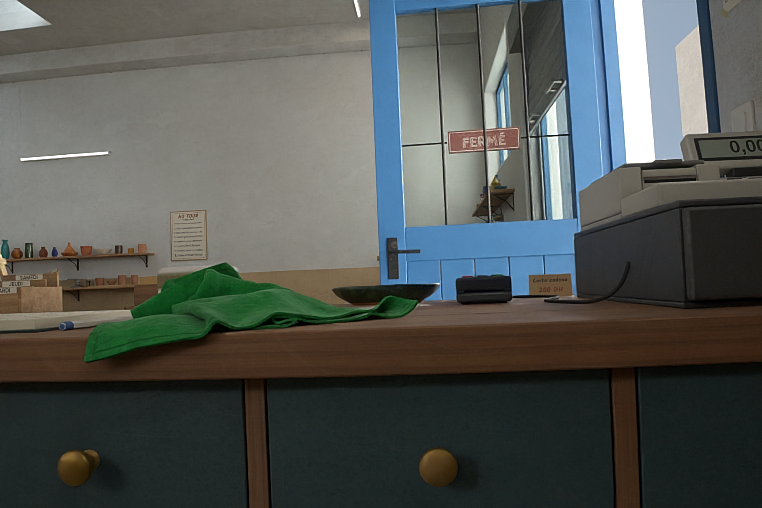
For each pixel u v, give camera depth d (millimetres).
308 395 505
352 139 6577
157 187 6759
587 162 2260
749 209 524
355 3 5828
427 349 472
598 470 480
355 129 6579
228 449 509
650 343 457
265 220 6627
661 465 476
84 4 5651
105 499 517
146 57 6556
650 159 2326
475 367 468
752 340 450
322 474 501
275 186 6633
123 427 518
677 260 549
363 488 497
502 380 491
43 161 6904
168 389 516
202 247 6668
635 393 481
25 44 6468
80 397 523
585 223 893
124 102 6841
